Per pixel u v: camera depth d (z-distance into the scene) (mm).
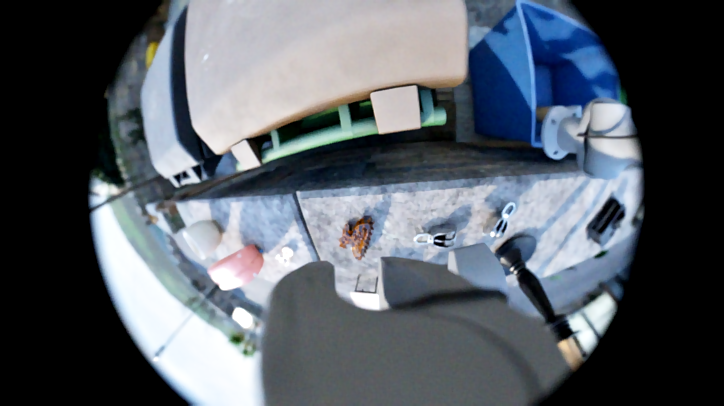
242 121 184
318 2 91
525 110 244
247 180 717
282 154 246
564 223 212
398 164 474
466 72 127
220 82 138
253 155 233
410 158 531
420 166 423
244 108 168
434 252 303
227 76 134
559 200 198
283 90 155
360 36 110
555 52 208
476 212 251
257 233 389
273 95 158
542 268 278
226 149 231
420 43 111
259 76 136
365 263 349
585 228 197
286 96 162
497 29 219
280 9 95
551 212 213
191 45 113
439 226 271
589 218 184
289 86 151
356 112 242
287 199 314
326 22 101
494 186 226
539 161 324
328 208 301
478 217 254
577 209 189
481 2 512
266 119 186
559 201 198
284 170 765
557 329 82
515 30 167
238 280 305
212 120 174
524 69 200
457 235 277
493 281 137
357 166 509
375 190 273
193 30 100
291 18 100
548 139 157
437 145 826
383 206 279
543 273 286
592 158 82
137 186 959
